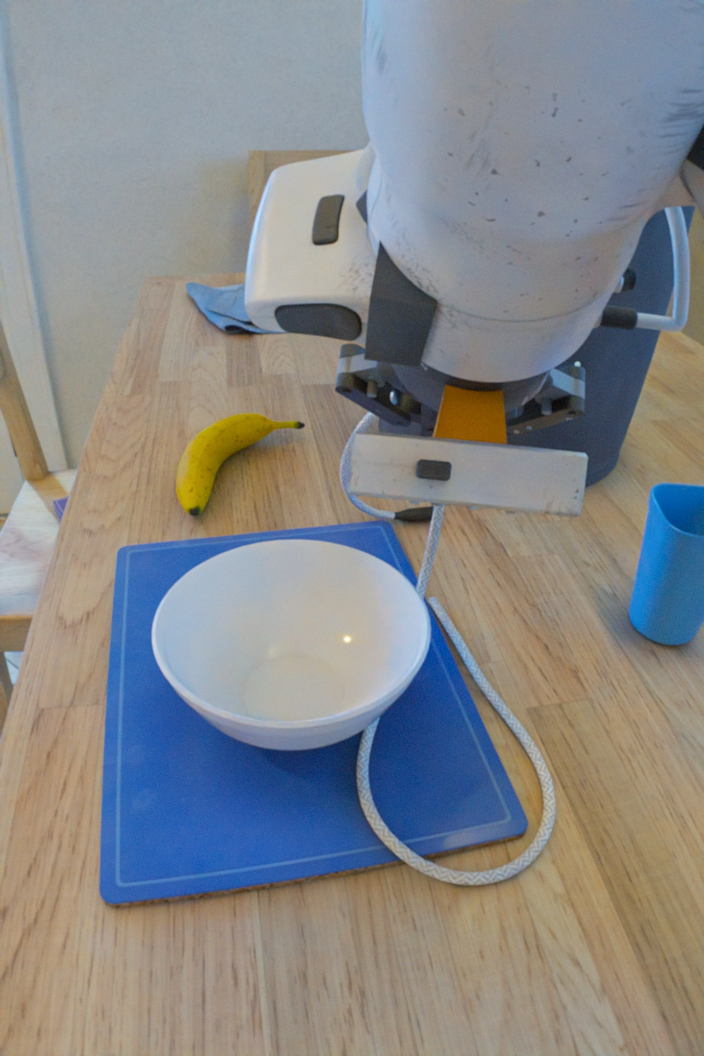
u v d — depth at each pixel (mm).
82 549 536
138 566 511
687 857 330
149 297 1097
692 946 289
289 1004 271
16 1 1187
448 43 118
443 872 317
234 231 1557
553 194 146
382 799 355
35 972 274
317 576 438
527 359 231
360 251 226
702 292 1767
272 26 1312
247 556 428
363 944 296
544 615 487
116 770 363
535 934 299
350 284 224
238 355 883
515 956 290
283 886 319
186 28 1287
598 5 101
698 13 102
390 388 371
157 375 825
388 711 405
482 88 124
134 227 1512
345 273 226
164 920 301
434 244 187
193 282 1100
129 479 625
